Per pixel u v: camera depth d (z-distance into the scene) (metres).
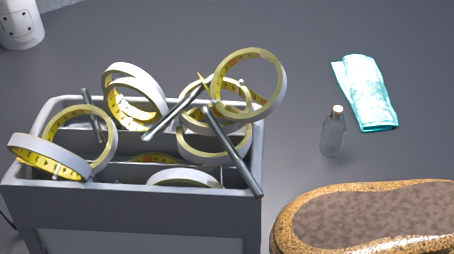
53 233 0.630
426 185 0.680
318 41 1.173
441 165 0.955
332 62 1.124
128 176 0.627
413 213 0.649
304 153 0.975
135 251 0.649
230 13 1.239
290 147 0.984
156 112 0.655
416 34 1.186
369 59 1.121
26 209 0.592
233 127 0.600
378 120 1.008
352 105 1.045
